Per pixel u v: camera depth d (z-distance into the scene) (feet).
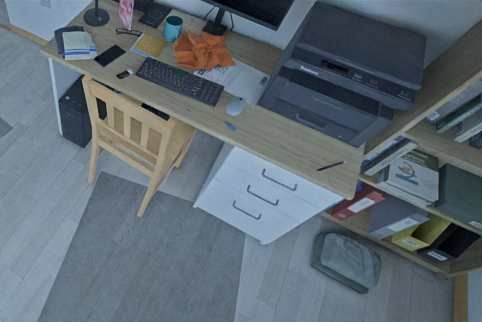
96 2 5.189
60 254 5.750
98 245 5.849
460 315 5.263
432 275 5.696
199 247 5.870
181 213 6.209
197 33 5.324
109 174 6.624
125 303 5.351
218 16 5.159
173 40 5.150
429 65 4.271
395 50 3.749
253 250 5.862
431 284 5.615
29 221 6.060
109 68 4.850
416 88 3.480
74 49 4.878
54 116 7.388
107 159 6.812
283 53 4.749
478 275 5.342
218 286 5.523
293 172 4.029
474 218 4.567
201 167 6.759
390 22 4.265
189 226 6.075
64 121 6.494
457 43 3.922
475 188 4.789
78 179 6.548
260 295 5.461
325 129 4.194
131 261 5.712
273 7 4.309
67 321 5.193
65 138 7.072
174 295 5.432
